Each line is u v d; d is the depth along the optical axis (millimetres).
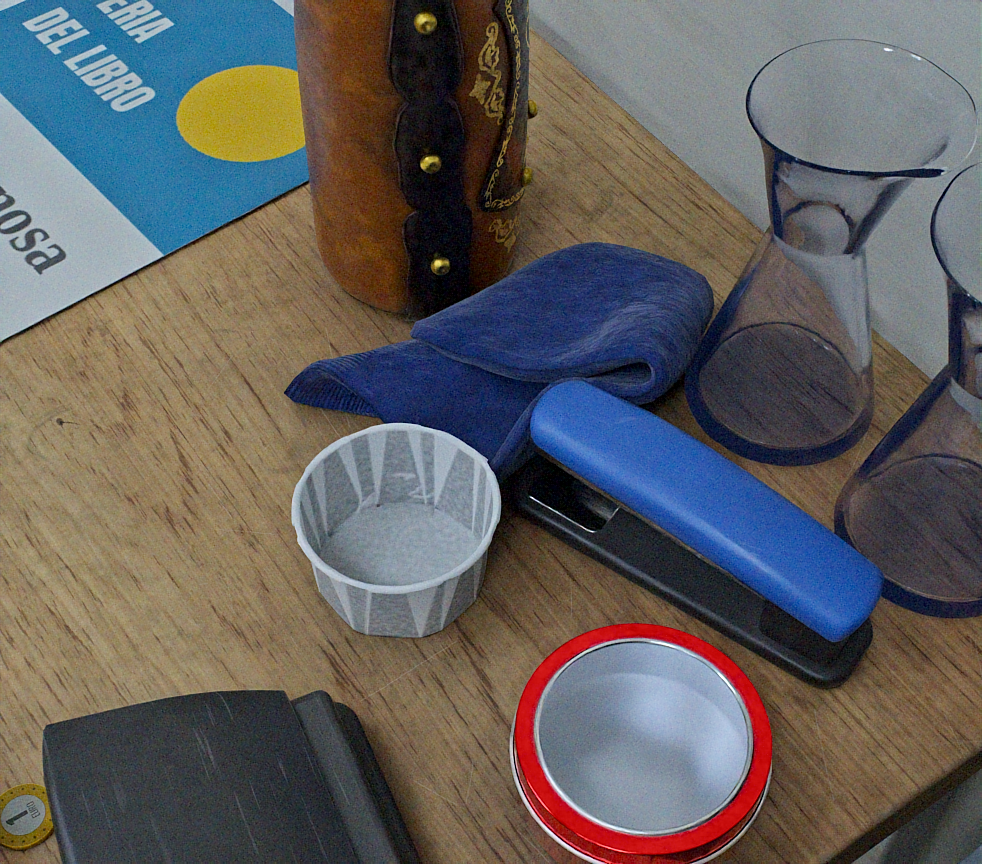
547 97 762
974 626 568
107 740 456
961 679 554
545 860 507
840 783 526
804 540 532
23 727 534
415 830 513
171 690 545
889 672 555
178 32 786
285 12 798
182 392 634
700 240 698
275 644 558
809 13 641
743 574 530
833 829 516
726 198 755
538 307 623
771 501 539
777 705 545
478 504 576
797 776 528
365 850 468
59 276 672
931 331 667
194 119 742
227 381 638
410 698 544
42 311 658
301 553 583
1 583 572
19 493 599
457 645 559
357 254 633
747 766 491
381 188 598
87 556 581
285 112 746
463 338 609
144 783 449
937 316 659
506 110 590
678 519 533
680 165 731
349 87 564
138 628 561
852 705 546
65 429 620
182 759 459
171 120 741
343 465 572
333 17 547
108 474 606
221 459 612
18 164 719
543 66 777
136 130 736
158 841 437
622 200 714
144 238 688
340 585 536
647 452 544
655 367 568
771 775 528
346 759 488
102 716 462
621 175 725
